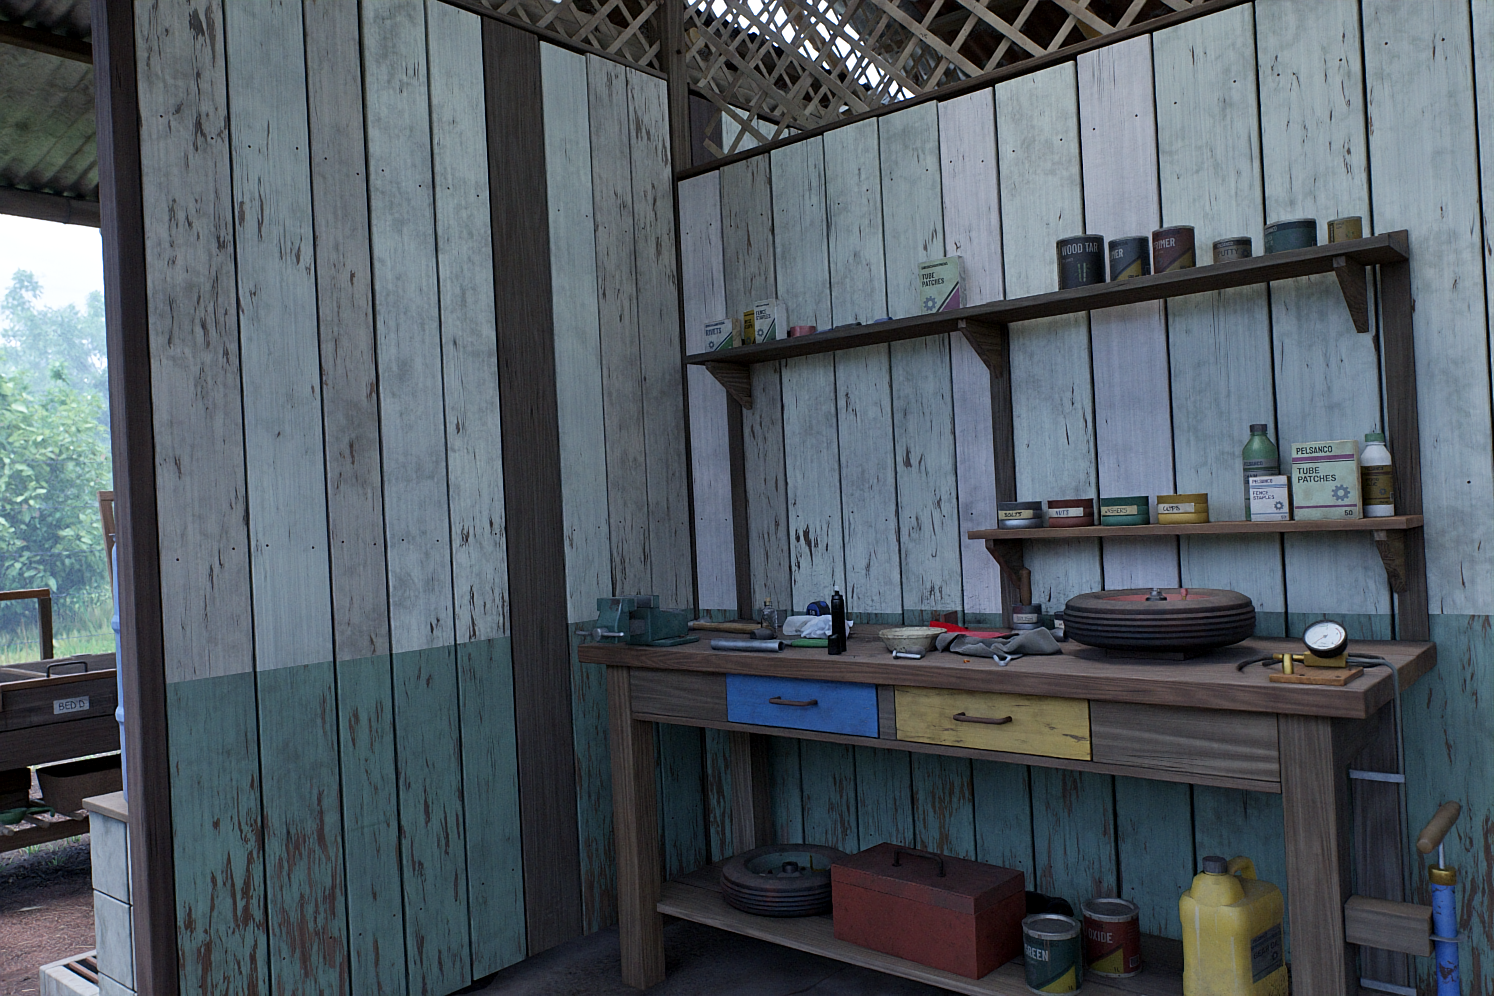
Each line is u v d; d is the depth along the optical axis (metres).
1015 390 2.753
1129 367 2.570
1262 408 2.389
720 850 3.421
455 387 2.824
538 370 3.029
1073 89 2.638
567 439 3.095
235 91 2.428
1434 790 2.205
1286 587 2.424
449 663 2.776
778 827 3.273
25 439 13.456
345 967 2.535
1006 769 2.797
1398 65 2.210
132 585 2.232
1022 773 2.770
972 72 2.829
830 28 3.102
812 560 3.166
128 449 2.231
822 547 3.142
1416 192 2.196
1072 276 2.496
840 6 4.867
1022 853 2.776
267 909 2.414
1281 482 2.233
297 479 2.497
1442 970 1.720
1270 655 1.865
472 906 2.797
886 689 2.331
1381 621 2.256
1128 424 2.575
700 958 3.000
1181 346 2.494
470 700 2.818
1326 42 2.290
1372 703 1.759
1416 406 2.196
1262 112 2.372
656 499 3.347
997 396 2.771
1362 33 2.301
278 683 2.445
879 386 3.006
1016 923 2.420
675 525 3.404
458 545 2.811
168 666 2.273
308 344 2.531
